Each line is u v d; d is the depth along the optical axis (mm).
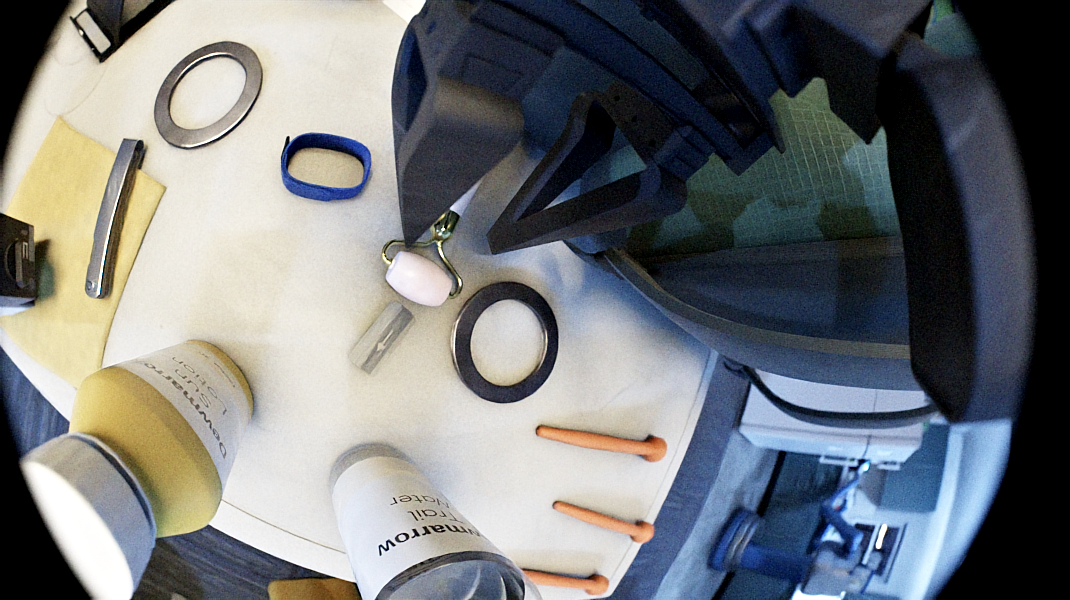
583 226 126
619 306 323
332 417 191
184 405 73
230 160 162
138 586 309
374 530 112
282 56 175
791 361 119
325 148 196
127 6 83
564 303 289
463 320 237
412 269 200
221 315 159
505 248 148
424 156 69
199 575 475
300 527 167
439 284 209
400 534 108
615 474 315
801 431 1599
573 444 277
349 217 206
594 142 127
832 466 2145
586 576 294
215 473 70
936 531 862
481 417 245
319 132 194
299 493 172
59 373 75
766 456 2537
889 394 1156
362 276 209
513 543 251
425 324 229
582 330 298
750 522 1972
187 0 119
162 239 136
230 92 157
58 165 74
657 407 351
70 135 77
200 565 491
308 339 188
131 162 110
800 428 1609
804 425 1595
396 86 88
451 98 59
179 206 142
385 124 219
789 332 216
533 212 144
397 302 207
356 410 200
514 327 263
